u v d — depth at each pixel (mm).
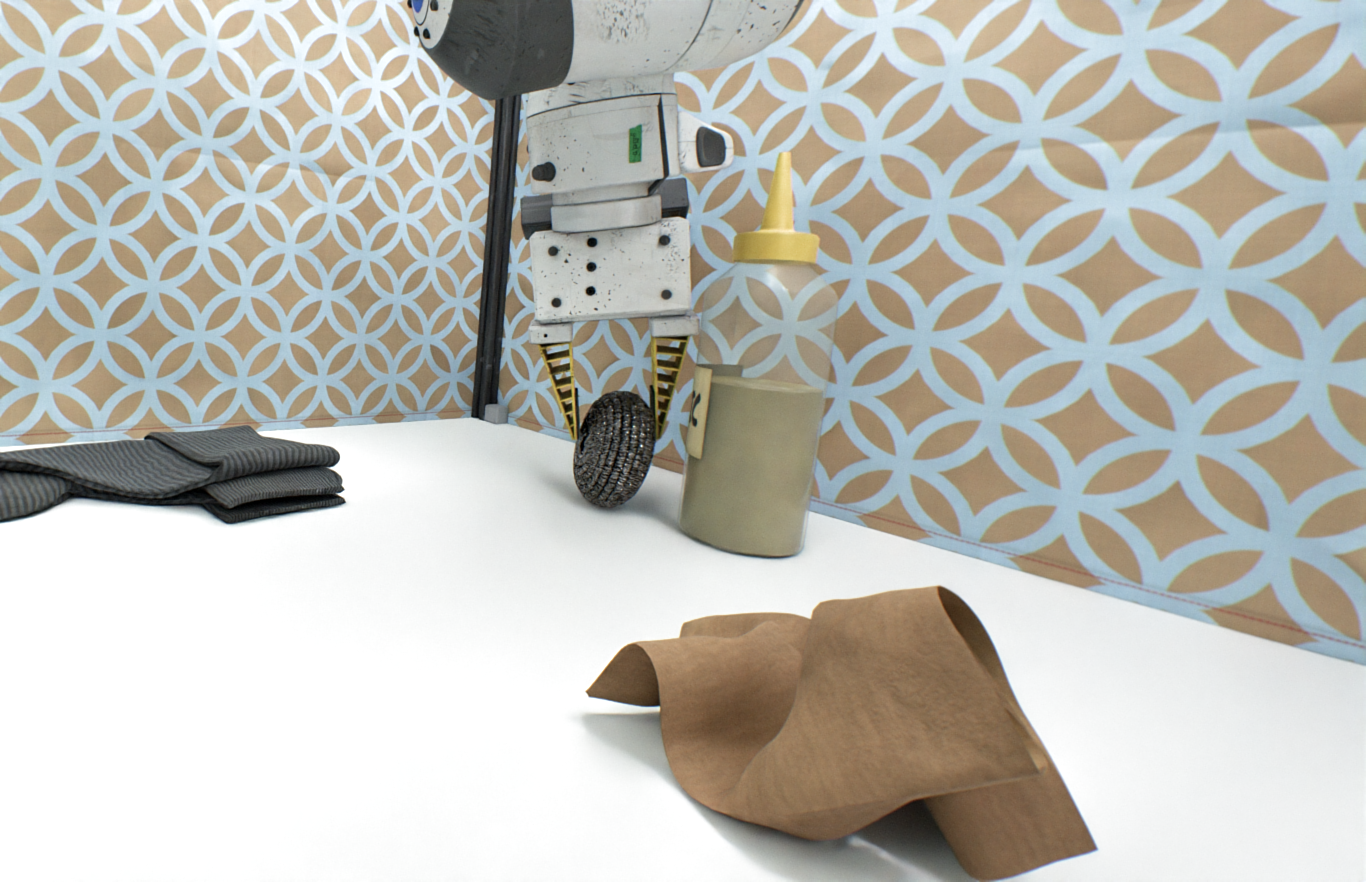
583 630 260
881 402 399
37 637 230
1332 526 237
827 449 426
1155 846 146
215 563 304
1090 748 187
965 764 123
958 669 130
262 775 172
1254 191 260
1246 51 260
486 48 264
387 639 246
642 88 347
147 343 524
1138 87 295
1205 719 198
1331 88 236
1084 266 316
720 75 489
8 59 449
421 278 657
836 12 417
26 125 461
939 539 371
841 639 151
